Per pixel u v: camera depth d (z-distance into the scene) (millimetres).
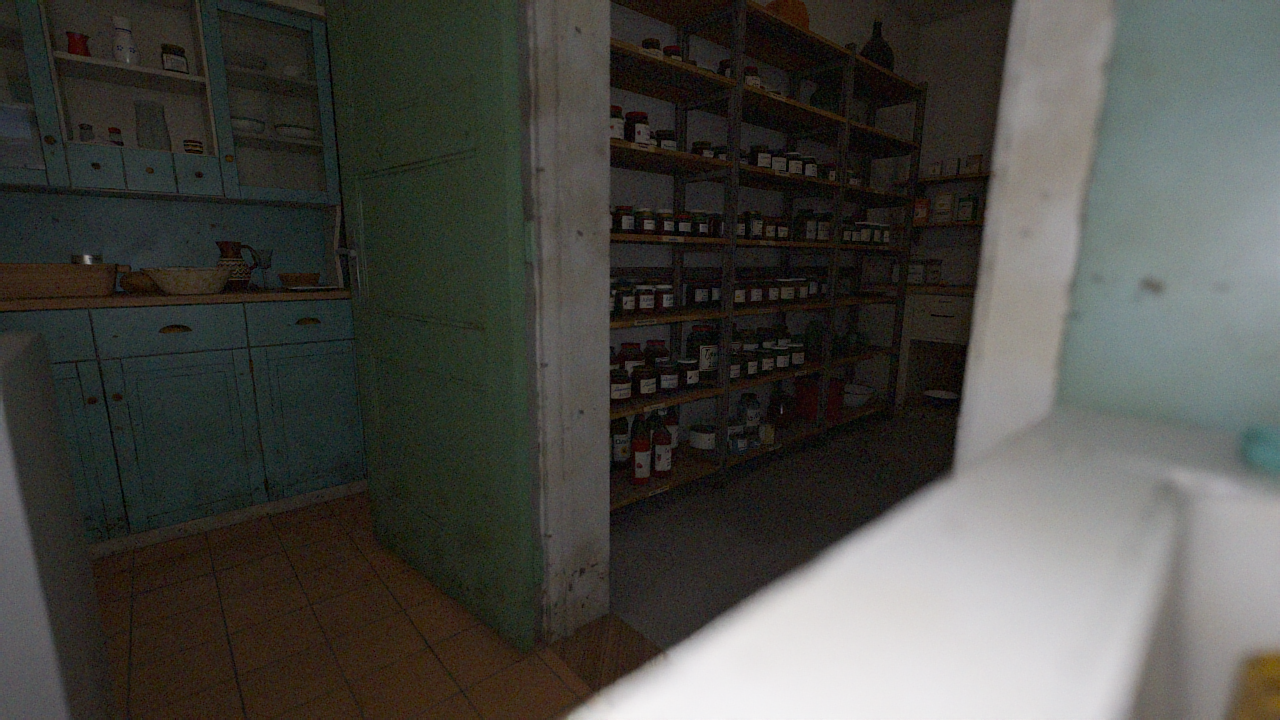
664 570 1813
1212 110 461
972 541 278
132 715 1226
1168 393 502
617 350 2386
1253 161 448
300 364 2123
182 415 1909
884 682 184
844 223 3257
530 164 1234
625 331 2400
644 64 1894
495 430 1353
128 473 1835
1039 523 298
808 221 2970
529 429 1382
